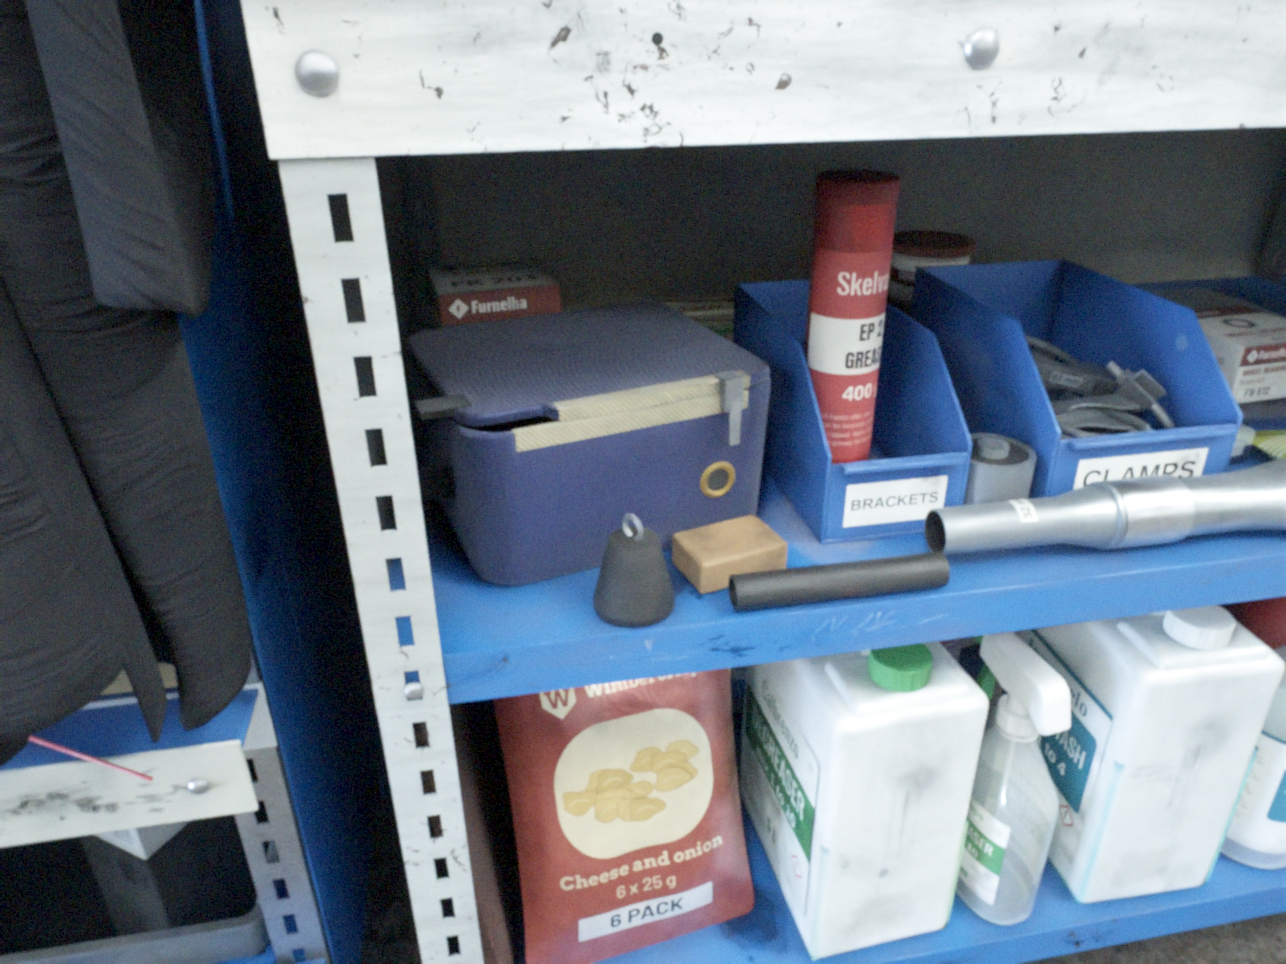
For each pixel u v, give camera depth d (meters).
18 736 0.409
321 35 0.377
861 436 0.663
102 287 0.359
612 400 0.566
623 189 1.083
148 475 0.441
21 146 0.358
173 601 0.473
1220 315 0.847
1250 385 0.786
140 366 0.419
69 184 0.372
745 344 0.781
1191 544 0.641
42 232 0.374
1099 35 0.437
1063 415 0.696
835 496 0.627
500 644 0.545
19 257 0.375
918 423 0.701
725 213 1.119
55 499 0.401
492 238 1.080
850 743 0.639
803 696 0.690
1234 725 0.713
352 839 0.825
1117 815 0.739
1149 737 0.705
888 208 0.593
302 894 0.669
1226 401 0.673
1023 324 0.867
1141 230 1.235
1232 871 0.819
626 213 1.096
